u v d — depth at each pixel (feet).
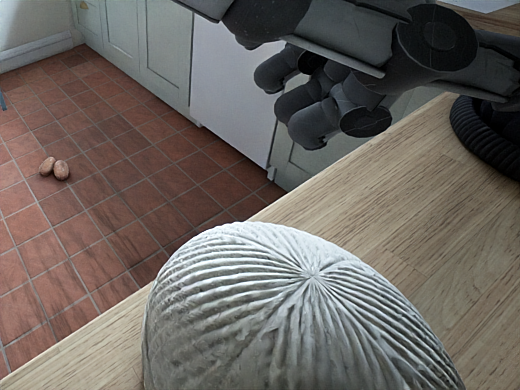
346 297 0.706
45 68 8.520
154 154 5.859
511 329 1.013
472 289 1.105
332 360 0.631
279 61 0.513
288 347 0.658
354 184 1.457
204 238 0.938
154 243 4.596
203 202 5.006
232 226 0.942
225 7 0.294
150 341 0.874
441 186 1.405
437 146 1.566
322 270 0.757
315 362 0.636
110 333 1.121
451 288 1.114
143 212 4.988
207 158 5.659
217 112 5.344
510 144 1.396
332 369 0.625
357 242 1.264
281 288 0.728
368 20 0.275
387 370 0.619
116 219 4.945
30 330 3.937
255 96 4.587
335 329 0.665
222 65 4.909
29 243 4.798
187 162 5.636
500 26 2.355
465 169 1.455
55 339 3.837
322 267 0.759
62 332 3.878
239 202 4.949
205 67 5.227
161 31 5.897
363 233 1.288
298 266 0.763
